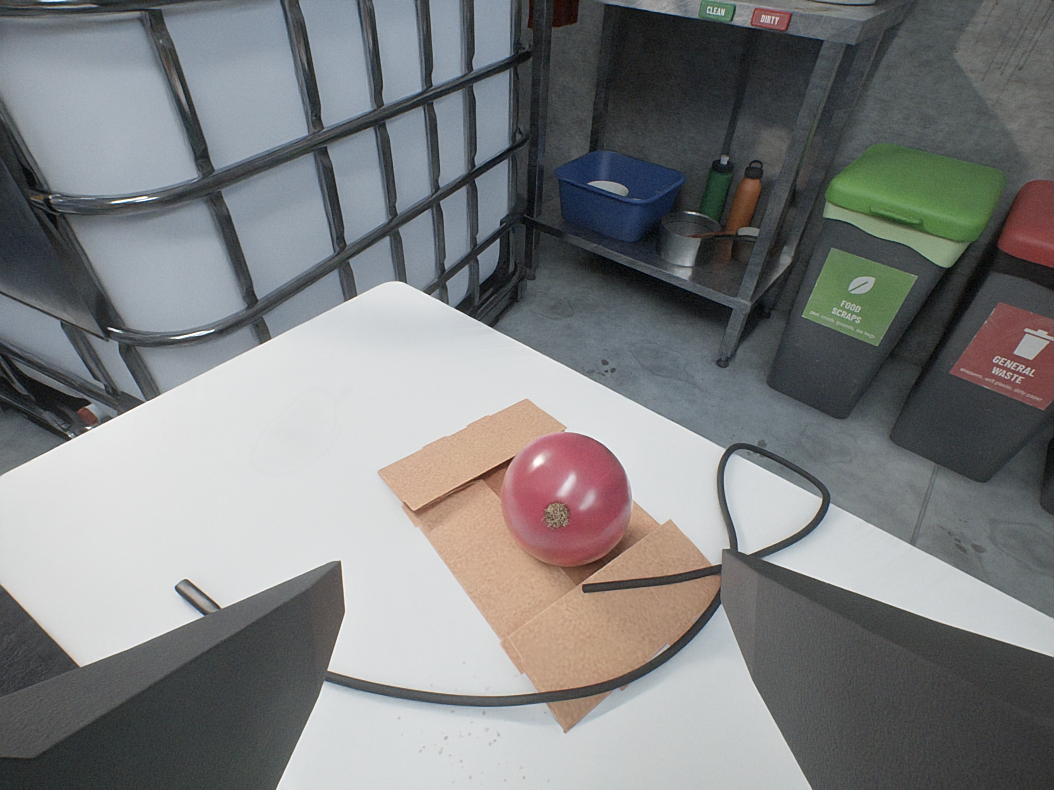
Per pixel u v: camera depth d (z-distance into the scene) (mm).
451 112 1256
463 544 375
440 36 1137
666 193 1714
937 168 1306
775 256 1753
